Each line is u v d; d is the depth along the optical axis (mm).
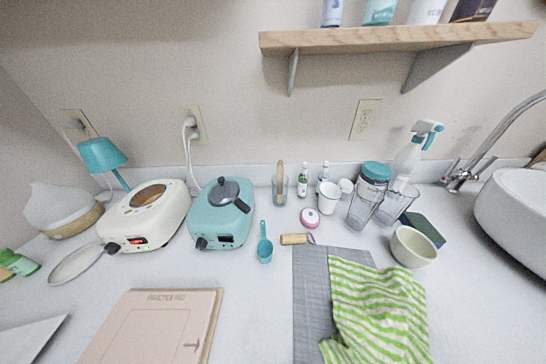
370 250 378
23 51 382
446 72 405
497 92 432
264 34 252
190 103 449
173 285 327
